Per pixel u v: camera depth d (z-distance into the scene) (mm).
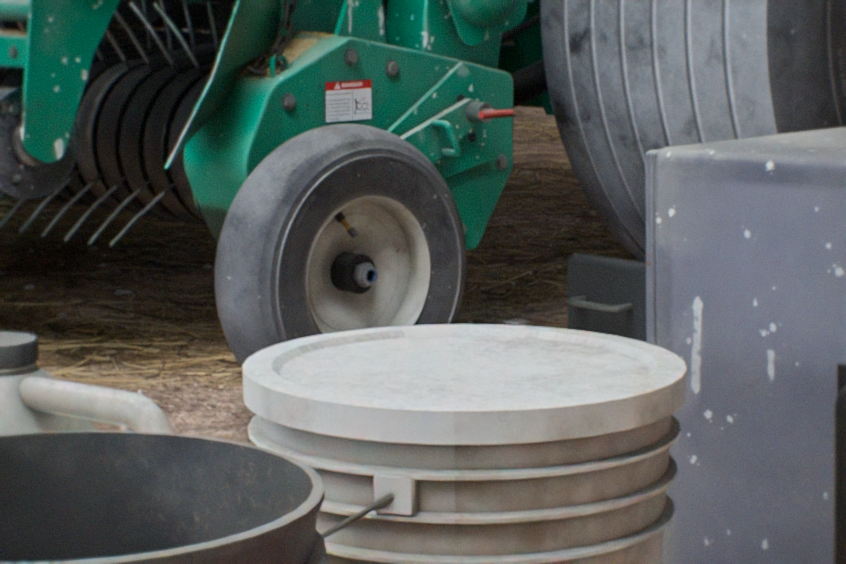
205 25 4222
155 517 1421
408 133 3413
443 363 1625
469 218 3545
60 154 3264
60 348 3660
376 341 1712
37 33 3214
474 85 3505
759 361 1811
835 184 1739
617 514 1514
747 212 1803
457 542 1475
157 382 3406
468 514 1469
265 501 1370
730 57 3366
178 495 1414
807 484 1791
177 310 4041
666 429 1563
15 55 3305
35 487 1420
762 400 1814
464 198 3533
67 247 4835
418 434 1454
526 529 1478
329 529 1479
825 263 1754
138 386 3367
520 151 6838
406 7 3521
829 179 1742
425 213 3168
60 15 3236
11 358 1760
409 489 1463
